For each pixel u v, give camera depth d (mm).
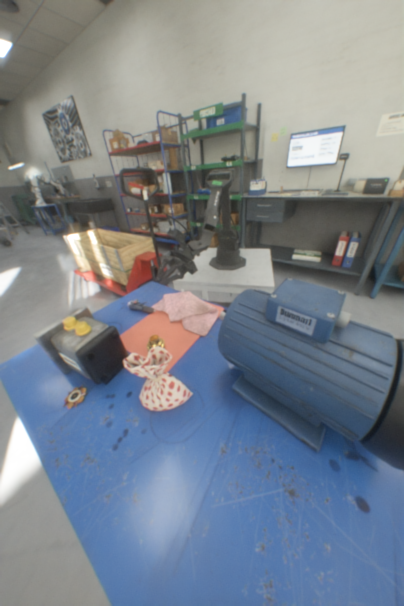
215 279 876
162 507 244
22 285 2547
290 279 305
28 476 849
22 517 744
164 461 284
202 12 1971
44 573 632
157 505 246
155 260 2007
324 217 2226
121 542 222
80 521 237
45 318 1870
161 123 2828
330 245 2329
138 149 2729
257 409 339
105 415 345
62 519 734
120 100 3039
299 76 1799
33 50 3154
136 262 1817
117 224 4458
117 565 209
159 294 697
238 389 358
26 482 832
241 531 224
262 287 808
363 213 2010
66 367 418
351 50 1560
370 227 2032
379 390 204
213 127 2040
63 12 2501
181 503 246
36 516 744
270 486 255
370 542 212
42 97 4114
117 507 246
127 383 397
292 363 257
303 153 1960
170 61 2363
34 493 801
